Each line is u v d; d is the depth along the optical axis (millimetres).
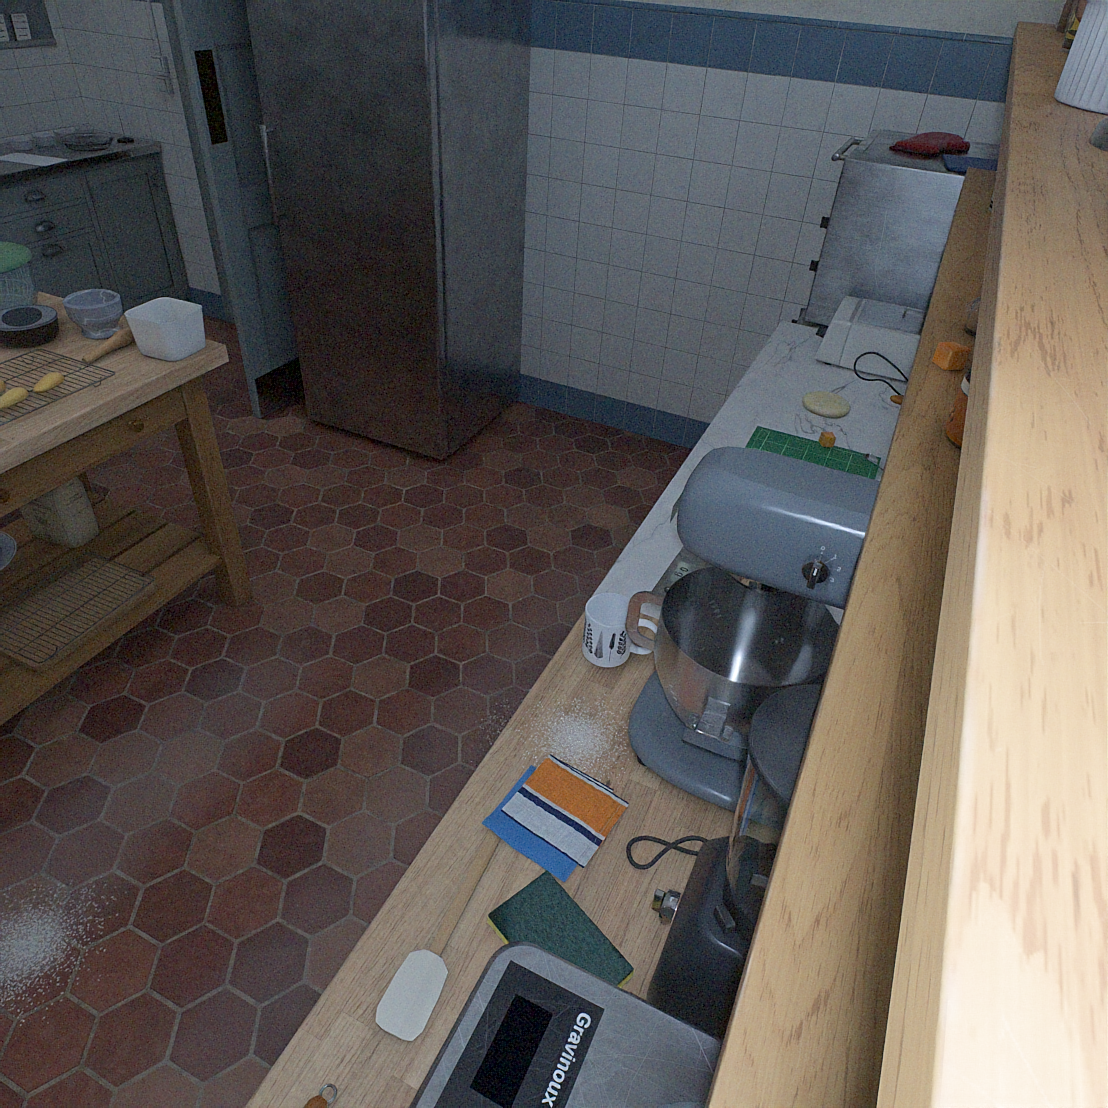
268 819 2045
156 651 2486
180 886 1891
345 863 1961
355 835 2023
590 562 2963
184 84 3788
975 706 129
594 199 3242
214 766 2165
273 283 3473
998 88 2497
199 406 2230
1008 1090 85
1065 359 246
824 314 2506
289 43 2664
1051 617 147
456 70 2642
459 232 2963
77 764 2144
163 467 3309
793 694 696
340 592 2754
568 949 906
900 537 723
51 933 1787
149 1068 1591
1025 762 120
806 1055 379
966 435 246
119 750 2187
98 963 1743
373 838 2019
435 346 3081
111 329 2175
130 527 2619
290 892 1895
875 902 442
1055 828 111
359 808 2086
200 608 2651
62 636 2153
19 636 2174
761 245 3058
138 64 3850
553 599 2786
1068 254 338
